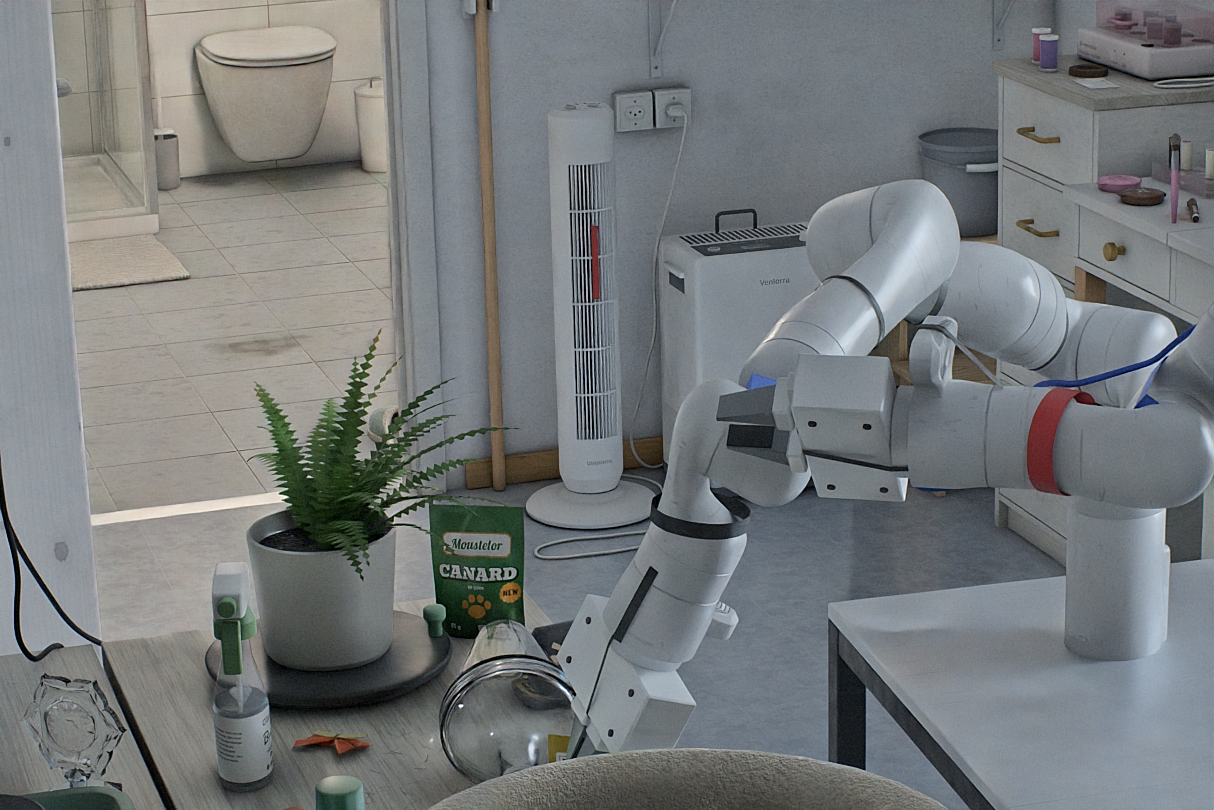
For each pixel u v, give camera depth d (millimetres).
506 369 5833
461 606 2830
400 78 5598
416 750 2589
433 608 2781
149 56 8595
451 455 5846
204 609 5251
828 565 5391
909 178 5998
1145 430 1912
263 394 2812
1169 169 4955
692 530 2117
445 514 2819
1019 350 2521
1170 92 4991
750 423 2007
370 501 2586
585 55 5705
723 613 2222
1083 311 2687
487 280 5721
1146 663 2728
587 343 5611
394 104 5643
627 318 5885
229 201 8405
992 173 5813
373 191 8472
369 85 8686
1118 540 2700
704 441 2096
